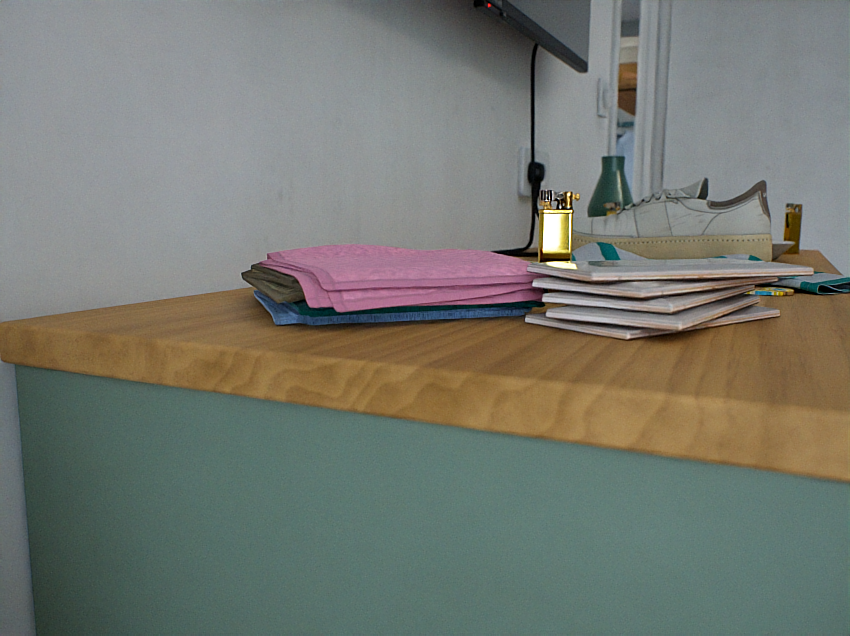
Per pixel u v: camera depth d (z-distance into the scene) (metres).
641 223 0.919
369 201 0.801
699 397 0.261
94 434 0.409
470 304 0.429
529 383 0.286
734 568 0.270
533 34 1.035
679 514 0.276
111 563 0.417
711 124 2.584
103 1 0.477
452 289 0.429
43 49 0.441
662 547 0.280
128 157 0.504
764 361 0.322
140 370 0.376
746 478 0.264
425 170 0.920
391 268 0.433
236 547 0.374
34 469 0.436
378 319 0.427
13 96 0.426
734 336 0.387
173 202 0.544
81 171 0.471
